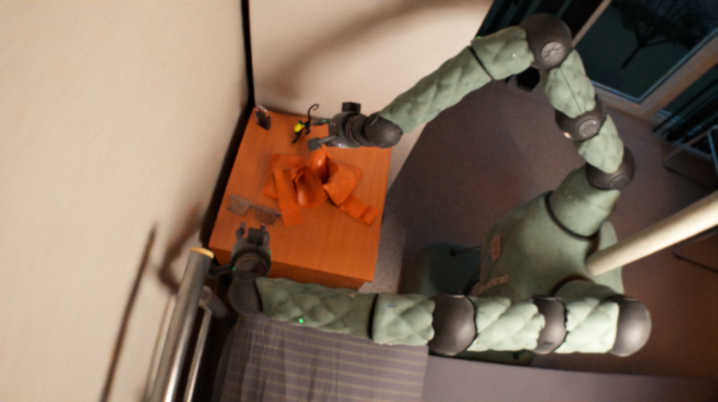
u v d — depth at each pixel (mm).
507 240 1007
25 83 301
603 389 997
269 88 1133
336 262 1016
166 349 579
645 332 636
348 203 1075
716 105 1818
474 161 1874
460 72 686
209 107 878
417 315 605
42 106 334
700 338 1691
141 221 642
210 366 1349
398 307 612
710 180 2164
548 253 912
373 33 894
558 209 921
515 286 913
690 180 2097
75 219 438
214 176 1054
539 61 641
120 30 440
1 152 290
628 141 2132
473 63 668
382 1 809
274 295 660
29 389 368
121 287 603
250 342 844
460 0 770
